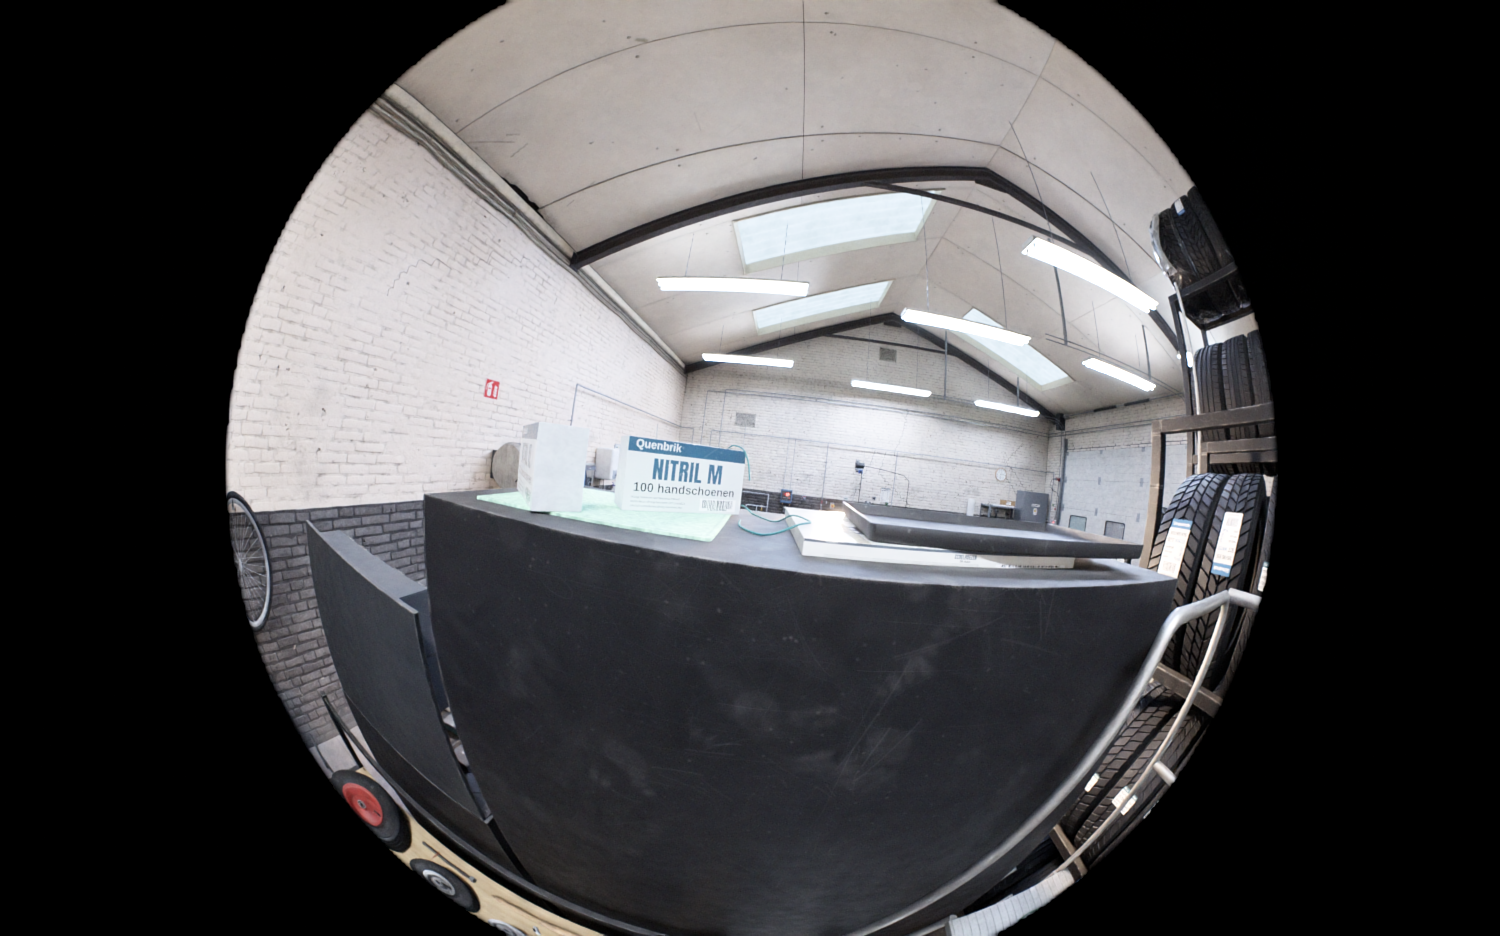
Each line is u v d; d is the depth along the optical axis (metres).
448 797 0.405
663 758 0.341
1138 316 2.555
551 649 0.355
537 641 0.357
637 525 0.425
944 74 1.330
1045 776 0.283
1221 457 0.532
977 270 4.130
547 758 0.360
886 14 0.825
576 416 3.550
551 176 1.894
